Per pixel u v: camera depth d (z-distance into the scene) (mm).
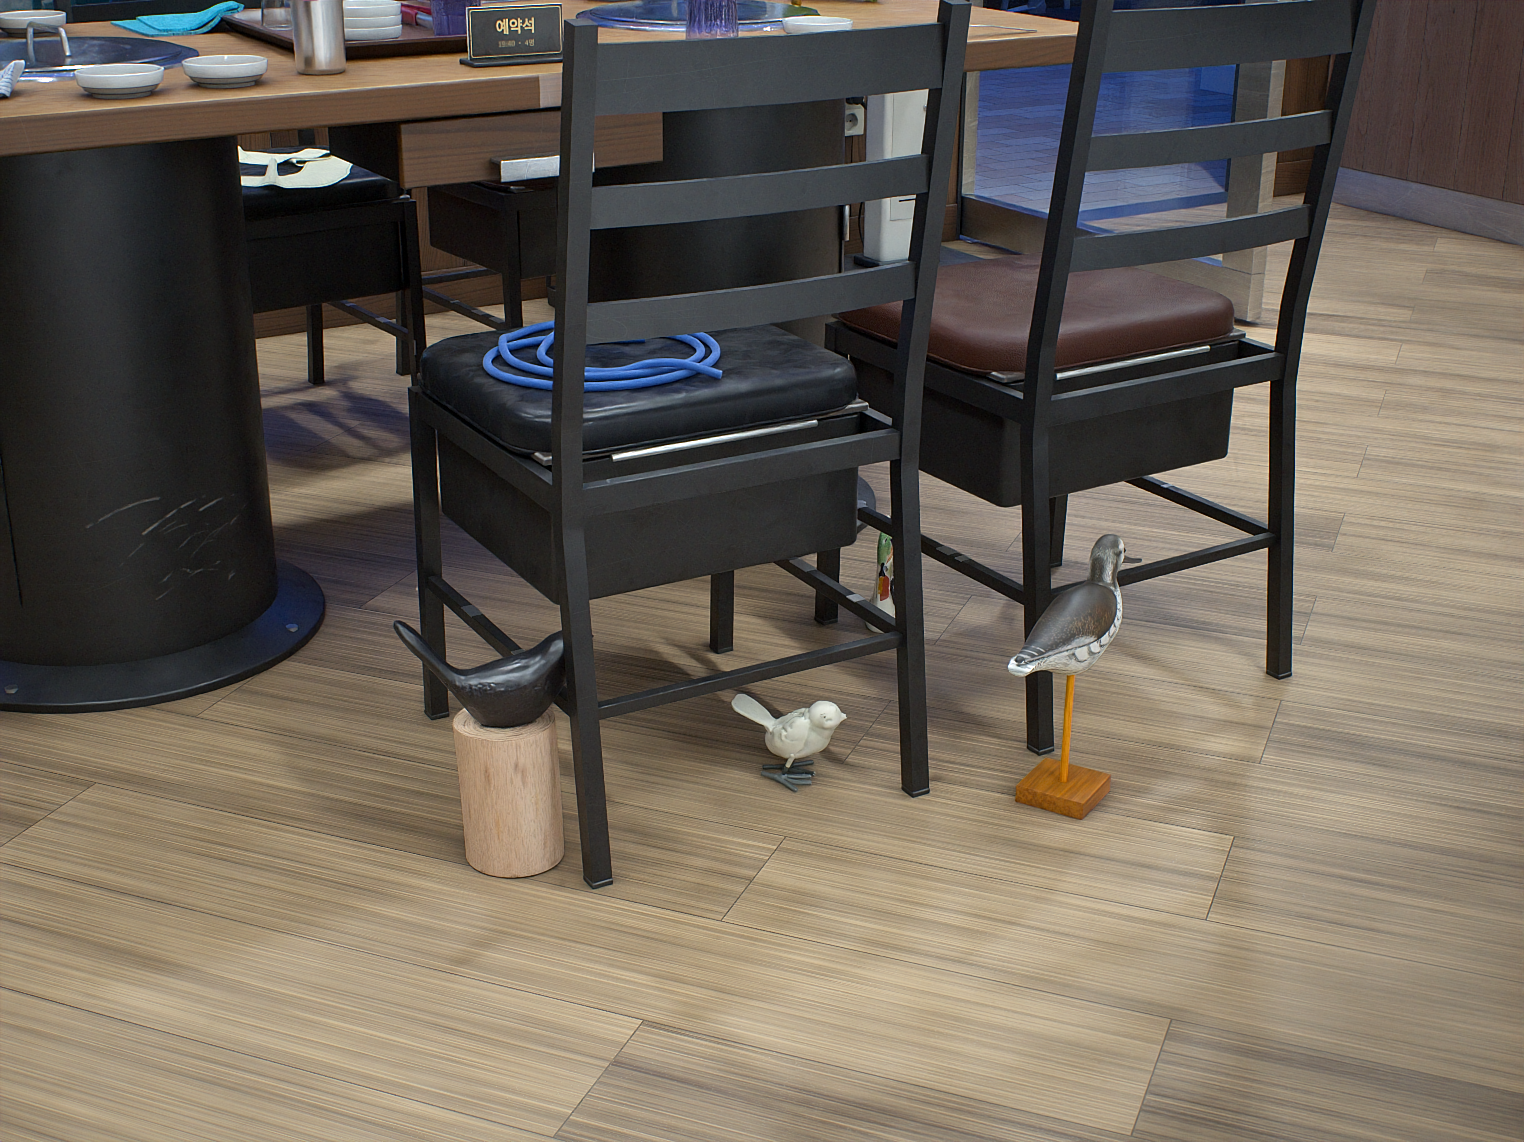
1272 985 1825
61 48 2338
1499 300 4289
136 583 2365
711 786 2183
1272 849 2060
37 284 2206
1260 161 3935
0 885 1974
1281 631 2436
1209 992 1814
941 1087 1680
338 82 2159
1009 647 2540
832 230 2795
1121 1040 1744
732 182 1791
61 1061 1703
